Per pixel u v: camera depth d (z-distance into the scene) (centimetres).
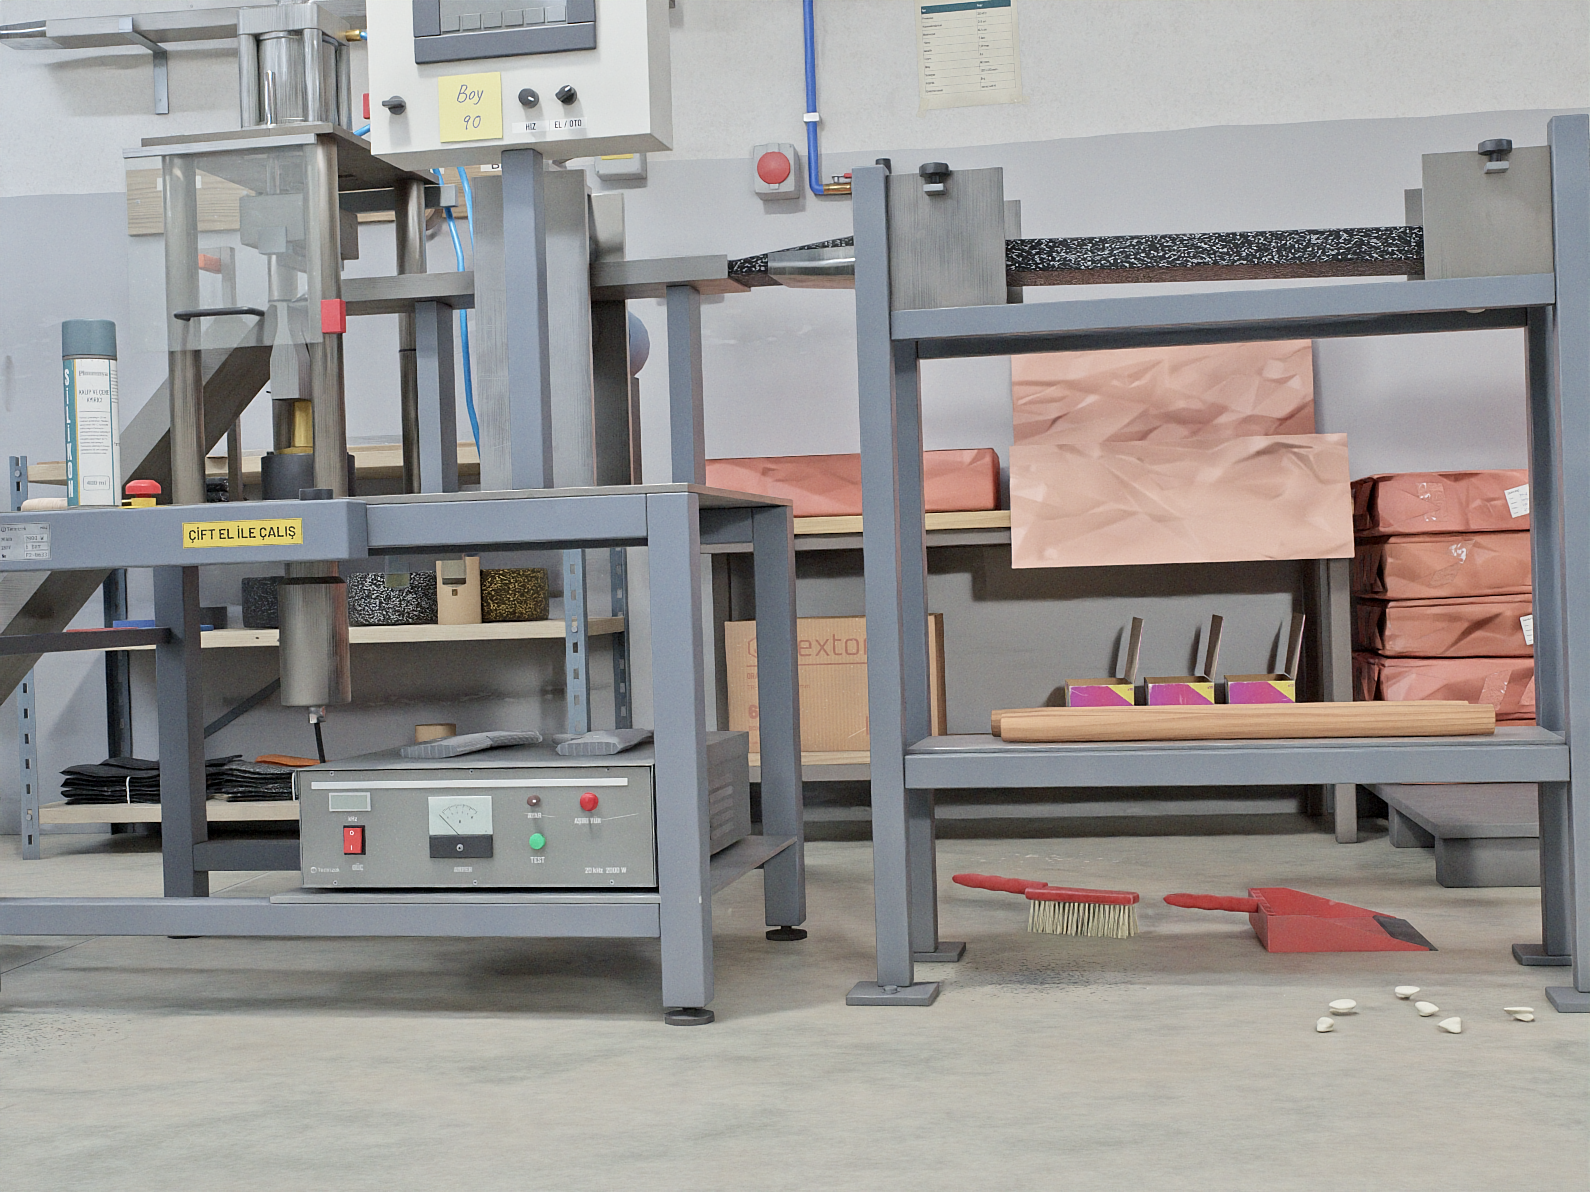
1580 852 233.4
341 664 275.8
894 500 248.8
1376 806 410.0
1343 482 368.4
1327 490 368.5
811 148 428.4
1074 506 373.8
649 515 237.4
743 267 259.5
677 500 236.7
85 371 256.3
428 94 242.0
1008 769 246.7
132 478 275.9
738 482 386.5
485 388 263.2
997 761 246.9
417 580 413.9
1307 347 417.0
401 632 401.0
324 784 247.6
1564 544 233.6
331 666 274.5
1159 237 248.2
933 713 388.8
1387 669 373.7
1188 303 242.2
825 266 256.7
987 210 247.6
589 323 260.6
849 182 428.2
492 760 251.6
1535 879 317.2
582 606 396.1
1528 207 235.3
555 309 261.2
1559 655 255.1
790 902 290.8
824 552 426.8
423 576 414.9
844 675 390.8
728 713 429.1
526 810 242.7
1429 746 239.3
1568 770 234.0
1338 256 244.1
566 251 260.8
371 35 243.3
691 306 265.2
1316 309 239.3
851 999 245.2
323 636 274.0
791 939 290.8
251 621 417.0
